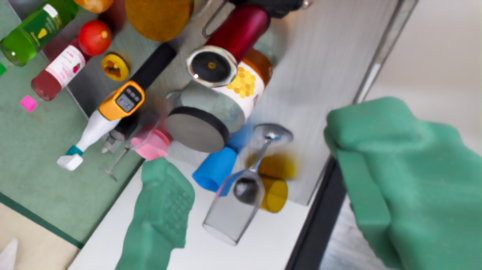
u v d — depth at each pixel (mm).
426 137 57
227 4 286
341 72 264
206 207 762
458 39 217
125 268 95
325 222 598
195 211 771
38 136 645
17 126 594
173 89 475
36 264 787
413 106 277
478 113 246
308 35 257
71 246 887
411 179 53
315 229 599
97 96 733
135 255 97
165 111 557
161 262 98
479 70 223
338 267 2045
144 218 109
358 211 55
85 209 879
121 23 427
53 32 449
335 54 254
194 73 233
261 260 612
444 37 221
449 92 248
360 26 224
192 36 352
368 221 52
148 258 95
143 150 740
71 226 853
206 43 214
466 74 230
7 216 653
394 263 56
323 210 615
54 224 790
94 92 719
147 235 100
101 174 883
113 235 858
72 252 902
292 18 254
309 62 277
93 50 442
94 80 671
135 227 108
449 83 243
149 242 98
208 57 213
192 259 689
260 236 645
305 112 329
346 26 231
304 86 302
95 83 681
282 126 372
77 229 882
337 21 232
